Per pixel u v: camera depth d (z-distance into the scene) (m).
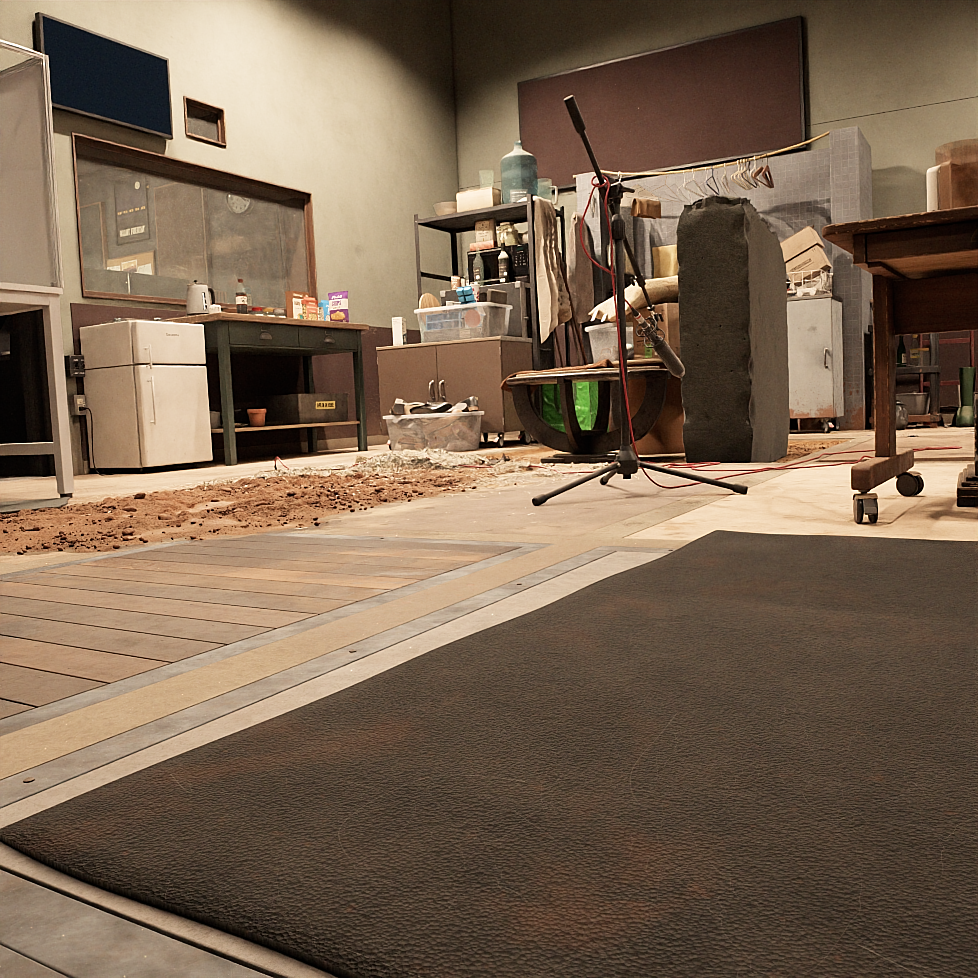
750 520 2.050
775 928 0.468
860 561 1.462
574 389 6.426
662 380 4.465
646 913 0.489
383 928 0.487
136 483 4.239
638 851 0.558
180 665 1.056
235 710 0.888
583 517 2.242
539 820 0.608
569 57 7.959
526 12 8.121
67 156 5.063
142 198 7.907
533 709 0.831
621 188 2.614
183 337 5.149
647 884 0.519
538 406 6.435
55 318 3.507
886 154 6.763
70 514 2.714
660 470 2.683
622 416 2.713
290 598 1.417
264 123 6.409
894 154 6.735
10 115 3.588
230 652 1.106
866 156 6.420
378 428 7.576
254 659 1.070
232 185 6.436
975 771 0.645
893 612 1.121
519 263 6.480
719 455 3.840
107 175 8.124
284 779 0.695
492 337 5.932
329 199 7.026
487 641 1.080
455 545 1.883
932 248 1.799
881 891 0.497
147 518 2.549
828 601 1.198
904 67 6.637
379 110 7.567
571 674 0.931
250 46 6.280
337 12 7.086
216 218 7.492
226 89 6.093
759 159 6.872
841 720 0.761
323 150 6.960
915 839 0.553
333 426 7.079
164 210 7.714
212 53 5.981
